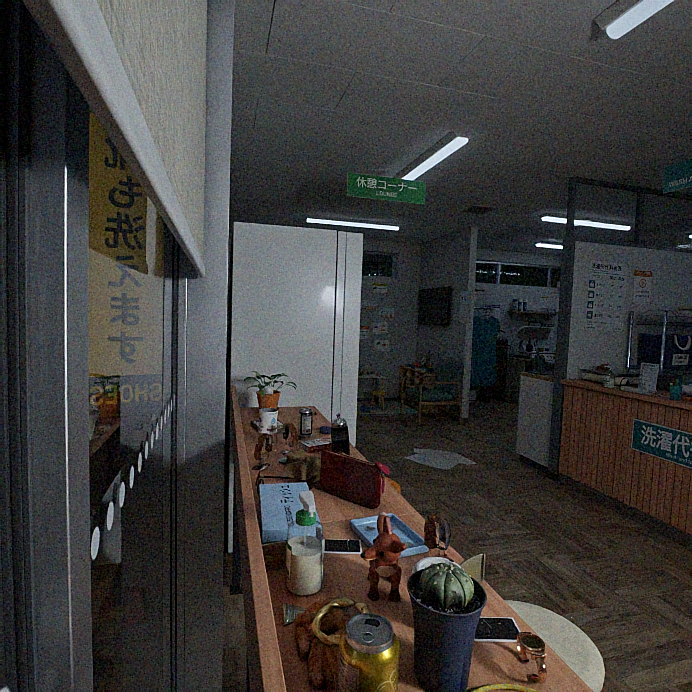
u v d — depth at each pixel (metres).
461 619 0.510
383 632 0.475
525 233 6.064
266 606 0.524
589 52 1.964
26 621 0.286
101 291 2.178
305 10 1.767
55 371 0.286
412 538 0.913
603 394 3.331
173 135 0.471
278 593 0.722
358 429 5.328
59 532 0.293
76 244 0.301
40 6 0.132
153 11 0.326
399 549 0.659
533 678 0.560
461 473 3.908
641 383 3.153
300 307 2.354
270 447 1.340
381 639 0.464
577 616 2.021
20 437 0.283
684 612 2.061
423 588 0.544
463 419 5.890
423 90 2.366
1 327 0.271
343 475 1.104
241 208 5.207
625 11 1.643
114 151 2.153
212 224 1.221
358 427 5.425
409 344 7.236
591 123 2.666
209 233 1.220
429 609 0.515
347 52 2.046
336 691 0.512
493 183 3.923
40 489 0.289
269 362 2.332
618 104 2.419
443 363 6.127
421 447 4.666
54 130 0.276
